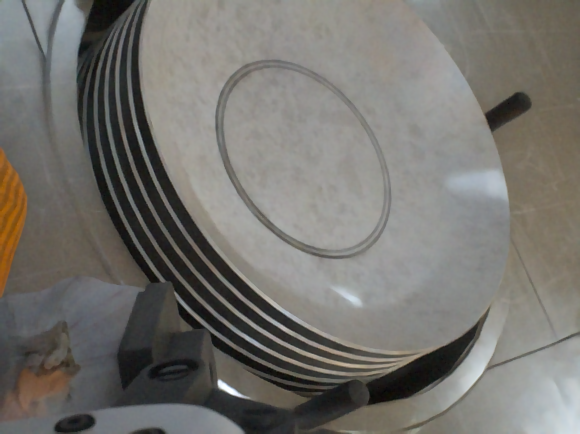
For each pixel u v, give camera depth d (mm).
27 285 509
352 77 700
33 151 540
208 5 637
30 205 527
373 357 589
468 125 714
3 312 262
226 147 617
